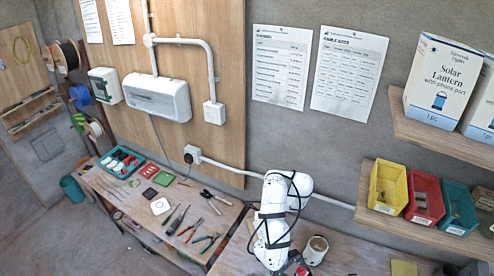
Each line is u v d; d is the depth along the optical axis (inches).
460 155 13.71
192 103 40.11
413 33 19.76
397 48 21.58
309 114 32.22
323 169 36.30
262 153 40.92
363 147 30.59
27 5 52.29
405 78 22.82
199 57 33.80
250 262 37.72
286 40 27.64
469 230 17.74
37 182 74.39
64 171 86.31
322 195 39.50
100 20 40.05
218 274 35.78
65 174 87.05
